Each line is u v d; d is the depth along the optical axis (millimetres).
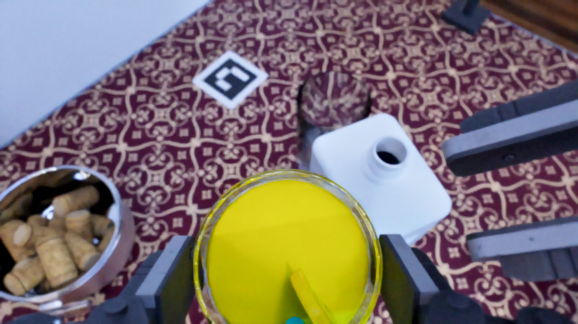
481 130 101
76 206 393
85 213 379
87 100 503
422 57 552
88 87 514
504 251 91
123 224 377
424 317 92
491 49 563
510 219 432
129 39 524
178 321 110
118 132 479
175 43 556
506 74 539
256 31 572
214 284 133
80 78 499
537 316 82
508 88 527
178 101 505
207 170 455
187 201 435
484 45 566
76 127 482
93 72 509
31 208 408
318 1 607
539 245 87
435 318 83
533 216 435
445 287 103
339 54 552
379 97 515
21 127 473
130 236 394
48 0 409
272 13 592
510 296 391
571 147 103
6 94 433
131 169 454
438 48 562
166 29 567
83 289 356
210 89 516
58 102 494
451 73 538
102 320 83
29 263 335
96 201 417
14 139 471
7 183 442
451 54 556
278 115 497
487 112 105
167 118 491
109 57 515
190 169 456
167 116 493
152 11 527
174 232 417
